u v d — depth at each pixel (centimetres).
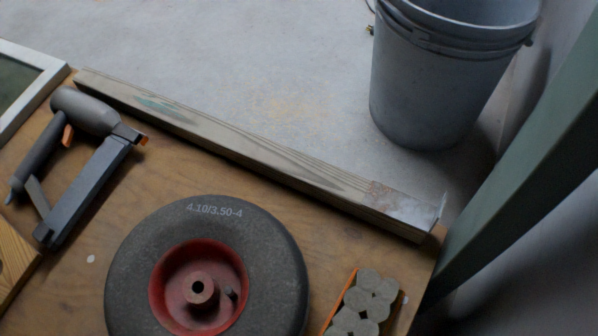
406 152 83.8
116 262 44.2
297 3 116.1
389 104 77.5
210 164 60.9
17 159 64.1
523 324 32.9
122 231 55.2
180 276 46.3
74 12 125.1
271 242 44.8
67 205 54.6
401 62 65.9
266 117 91.3
